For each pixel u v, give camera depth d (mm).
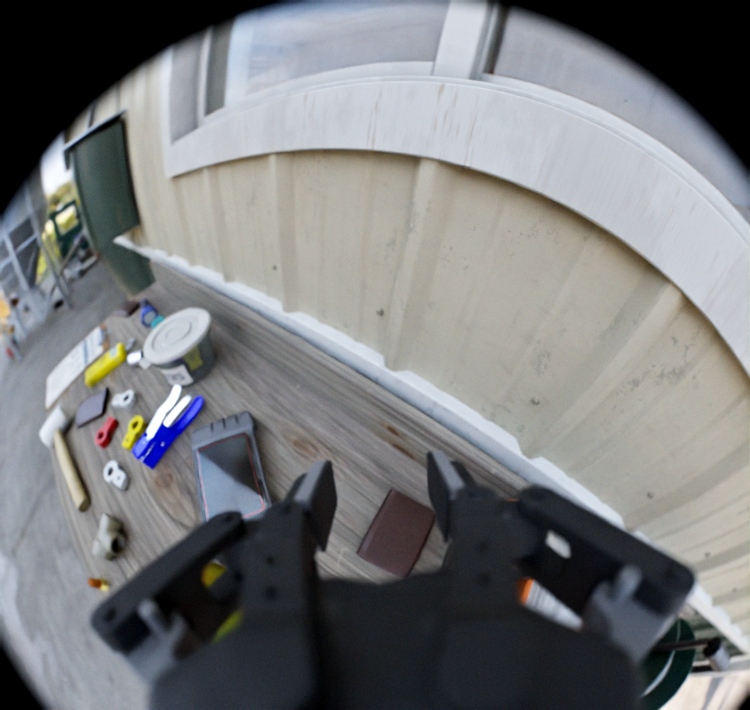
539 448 323
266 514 74
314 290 390
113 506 318
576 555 53
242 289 479
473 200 182
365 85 102
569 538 55
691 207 54
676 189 54
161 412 363
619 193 91
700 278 84
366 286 331
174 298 636
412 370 397
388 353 373
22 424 953
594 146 75
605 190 97
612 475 288
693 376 144
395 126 135
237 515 73
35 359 1365
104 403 408
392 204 225
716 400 134
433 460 108
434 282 275
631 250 128
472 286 251
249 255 408
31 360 1343
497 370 309
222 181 287
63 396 397
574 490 332
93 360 471
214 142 197
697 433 167
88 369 421
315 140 171
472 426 370
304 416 473
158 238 573
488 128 107
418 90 97
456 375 354
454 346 320
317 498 90
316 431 461
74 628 501
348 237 286
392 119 130
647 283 133
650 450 227
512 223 179
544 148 99
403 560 357
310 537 81
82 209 267
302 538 60
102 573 250
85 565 241
